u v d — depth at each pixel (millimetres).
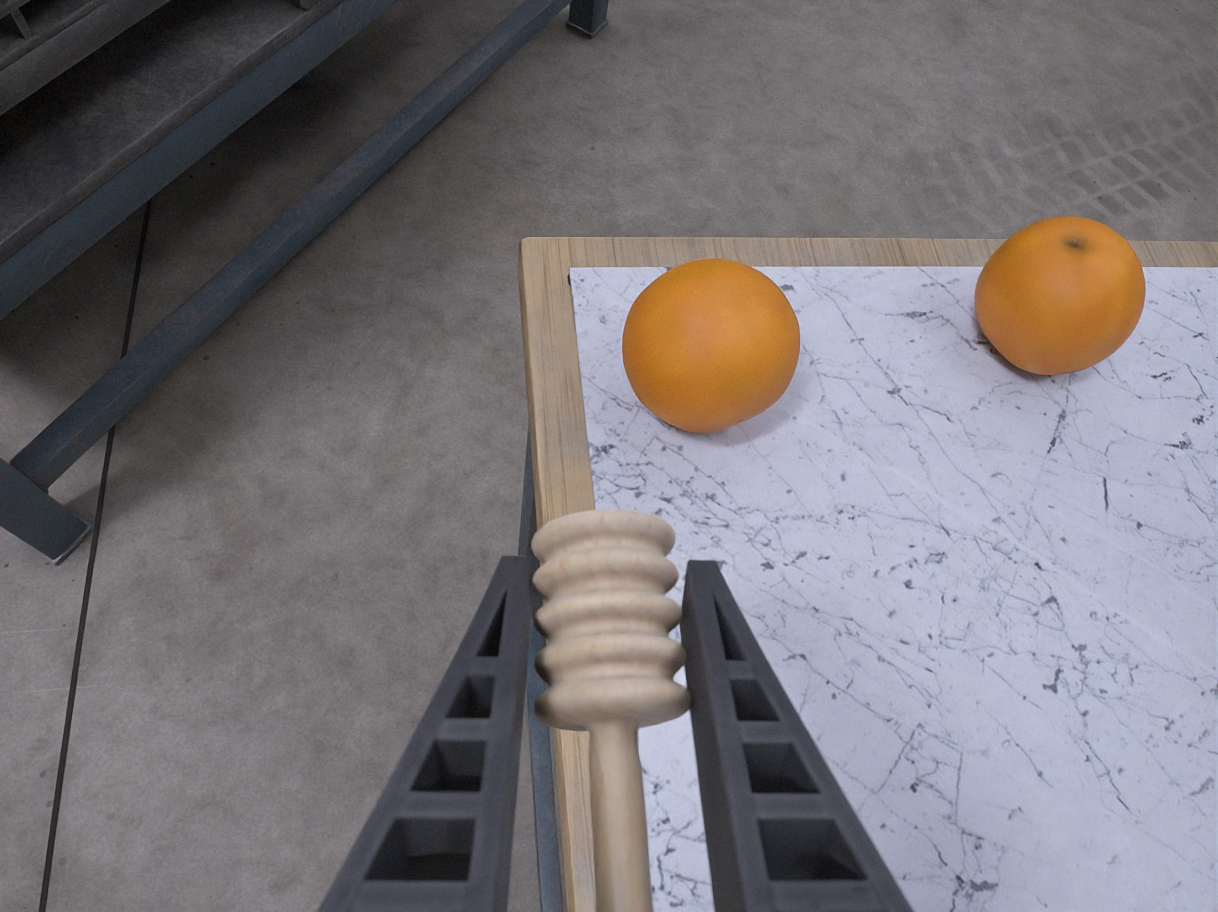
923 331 395
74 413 1021
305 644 1097
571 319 372
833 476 354
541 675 107
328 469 1206
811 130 1657
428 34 1619
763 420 361
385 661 1102
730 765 84
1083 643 337
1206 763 322
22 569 1084
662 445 348
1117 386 398
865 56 1782
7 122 821
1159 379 404
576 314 370
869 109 1710
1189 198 1741
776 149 1619
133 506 1141
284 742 1042
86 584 1090
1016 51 1870
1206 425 396
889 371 382
